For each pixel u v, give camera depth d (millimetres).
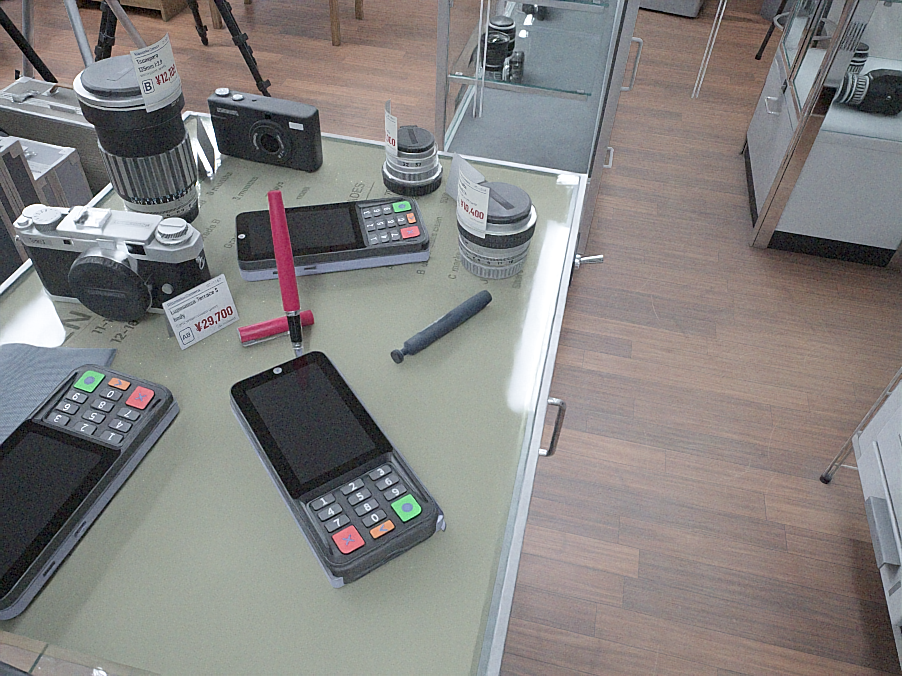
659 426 1673
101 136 561
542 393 515
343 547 396
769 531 1486
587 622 1331
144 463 457
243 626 386
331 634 385
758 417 1706
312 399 472
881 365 1850
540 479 1553
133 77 543
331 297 578
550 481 1550
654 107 2827
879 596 1394
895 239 2073
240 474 454
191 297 516
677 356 1841
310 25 3255
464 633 388
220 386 506
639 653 1295
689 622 1340
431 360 533
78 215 510
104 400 462
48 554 390
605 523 1483
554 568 1406
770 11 3513
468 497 450
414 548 423
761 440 1657
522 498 452
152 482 447
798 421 1703
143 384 473
